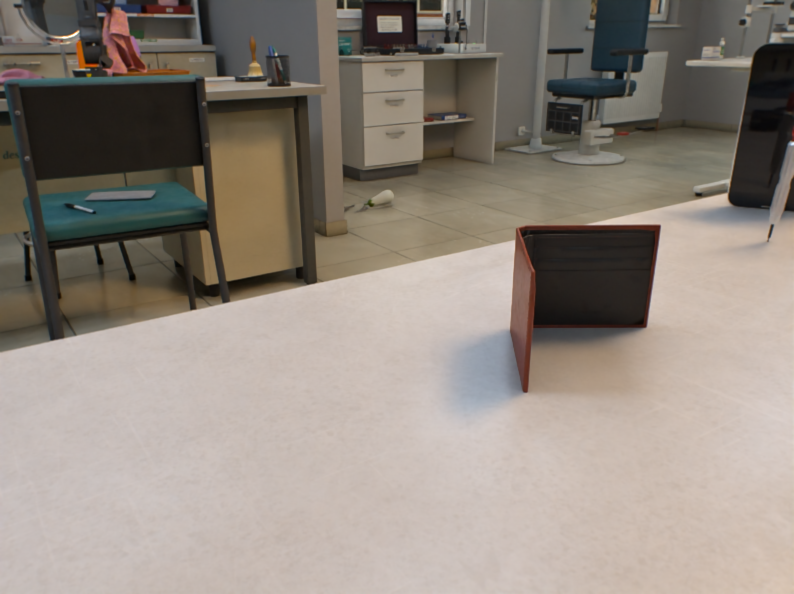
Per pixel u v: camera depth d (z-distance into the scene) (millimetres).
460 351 367
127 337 387
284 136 2510
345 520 240
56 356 365
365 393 325
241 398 321
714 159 5233
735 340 378
